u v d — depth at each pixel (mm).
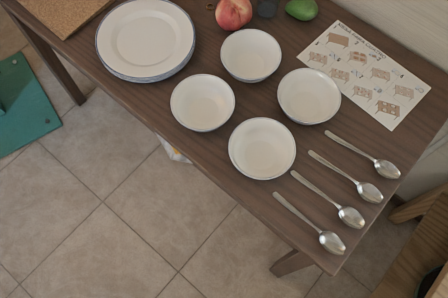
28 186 1675
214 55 981
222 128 907
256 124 874
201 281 1540
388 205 1661
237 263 1567
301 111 917
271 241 1600
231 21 947
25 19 1016
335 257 802
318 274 1554
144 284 1533
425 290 1115
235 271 1555
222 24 963
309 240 814
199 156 880
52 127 1766
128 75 915
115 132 1773
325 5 1044
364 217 833
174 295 1520
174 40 970
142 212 1639
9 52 1927
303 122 857
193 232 1610
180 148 887
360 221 822
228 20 946
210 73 962
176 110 892
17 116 1784
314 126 911
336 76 962
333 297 1523
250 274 1552
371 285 1541
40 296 1513
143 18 995
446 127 1126
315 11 978
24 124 1770
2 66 1882
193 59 976
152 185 1683
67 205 1647
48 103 1810
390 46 997
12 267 1551
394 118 920
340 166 875
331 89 910
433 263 1148
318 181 862
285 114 890
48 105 1807
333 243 809
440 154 1232
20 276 1539
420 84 956
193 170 1710
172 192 1672
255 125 876
